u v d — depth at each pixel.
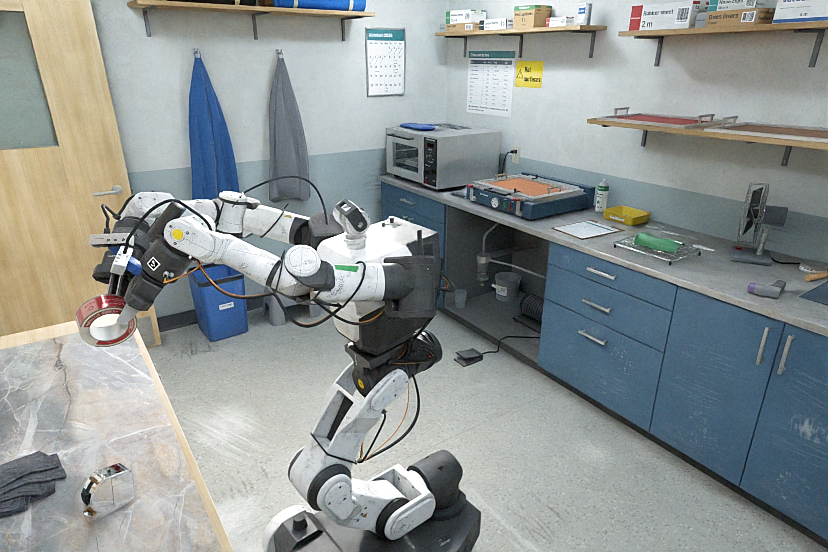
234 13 3.283
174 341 3.509
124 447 1.221
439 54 4.145
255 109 3.520
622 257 2.466
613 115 2.810
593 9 3.073
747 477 2.203
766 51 2.423
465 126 3.966
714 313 2.165
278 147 3.602
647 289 2.390
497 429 2.689
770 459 2.112
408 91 4.096
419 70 4.093
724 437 2.245
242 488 2.331
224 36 3.291
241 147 3.546
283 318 3.714
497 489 2.323
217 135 3.379
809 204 2.407
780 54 2.383
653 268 2.340
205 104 3.288
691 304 2.237
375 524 1.777
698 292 2.201
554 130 3.473
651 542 2.085
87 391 1.421
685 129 2.384
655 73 2.851
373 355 1.554
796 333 1.939
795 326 1.937
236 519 2.179
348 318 1.469
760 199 2.366
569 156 3.417
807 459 2.003
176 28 3.143
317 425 1.617
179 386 3.038
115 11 2.967
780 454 2.077
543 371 3.144
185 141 3.352
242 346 3.447
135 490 1.102
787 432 2.038
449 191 3.645
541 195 3.042
